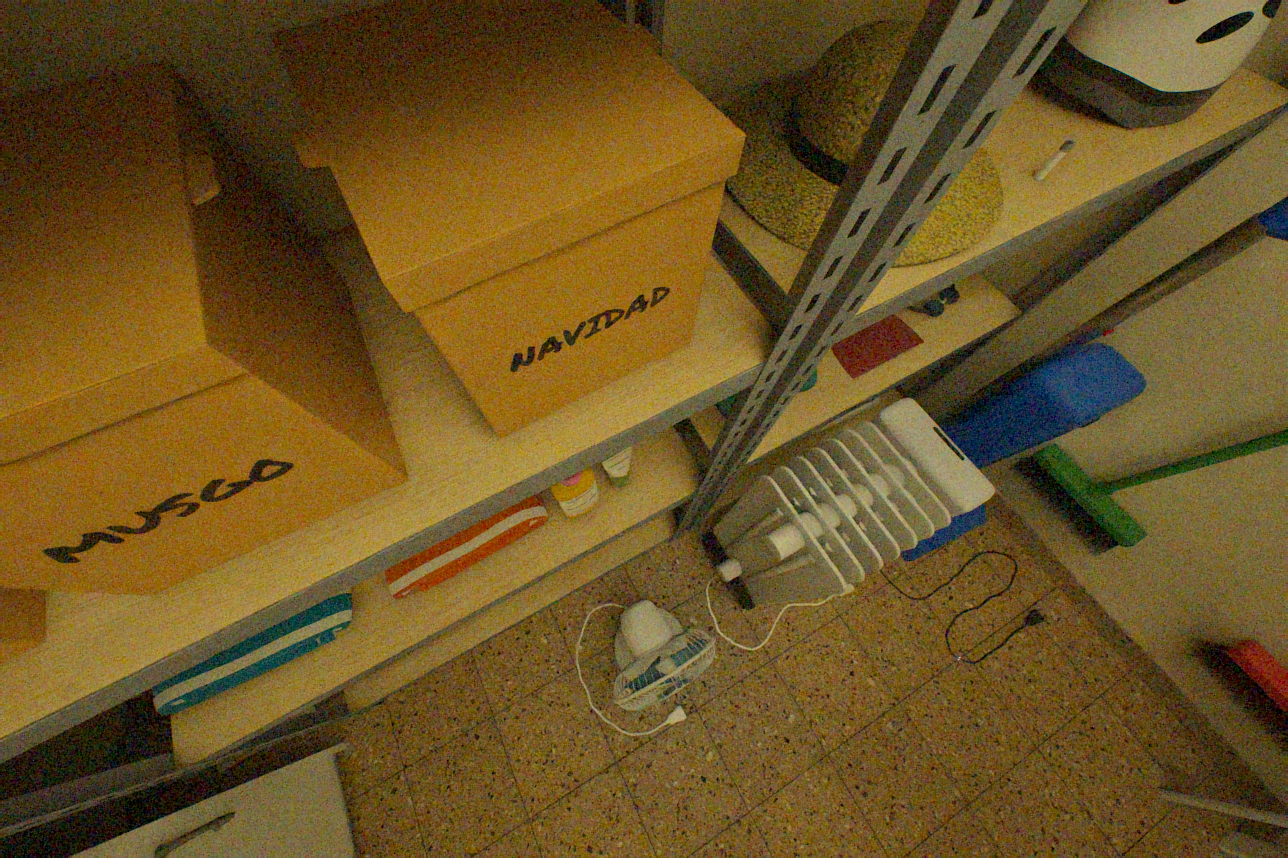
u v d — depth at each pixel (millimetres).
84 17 306
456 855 1032
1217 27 567
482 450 382
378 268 204
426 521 357
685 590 1274
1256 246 706
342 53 280
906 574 1288
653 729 1127
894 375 933
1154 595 1062
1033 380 827
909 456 804
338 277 442
